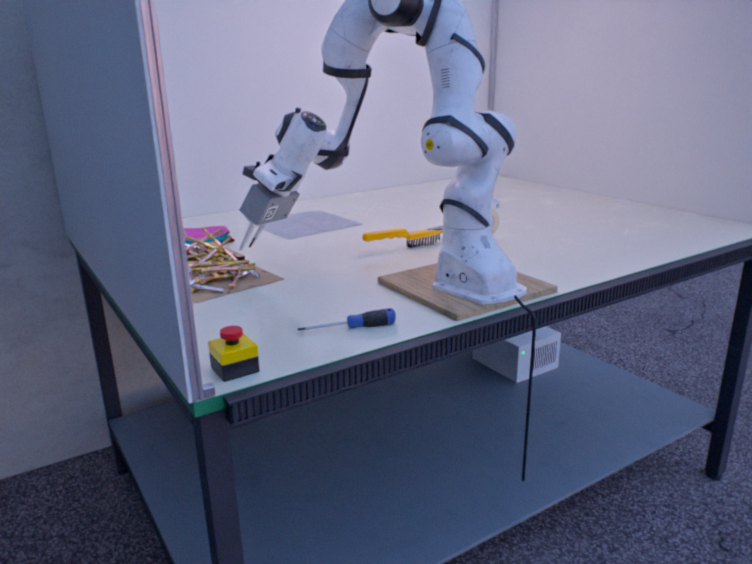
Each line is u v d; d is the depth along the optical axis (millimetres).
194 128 2188
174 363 1056
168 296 995
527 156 2743
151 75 856
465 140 1305
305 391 1108
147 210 1000
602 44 2323
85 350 2359
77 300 2294
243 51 2205
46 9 1467
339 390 1143
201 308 1419
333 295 1478
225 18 2142
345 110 1541
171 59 2086
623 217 2115
